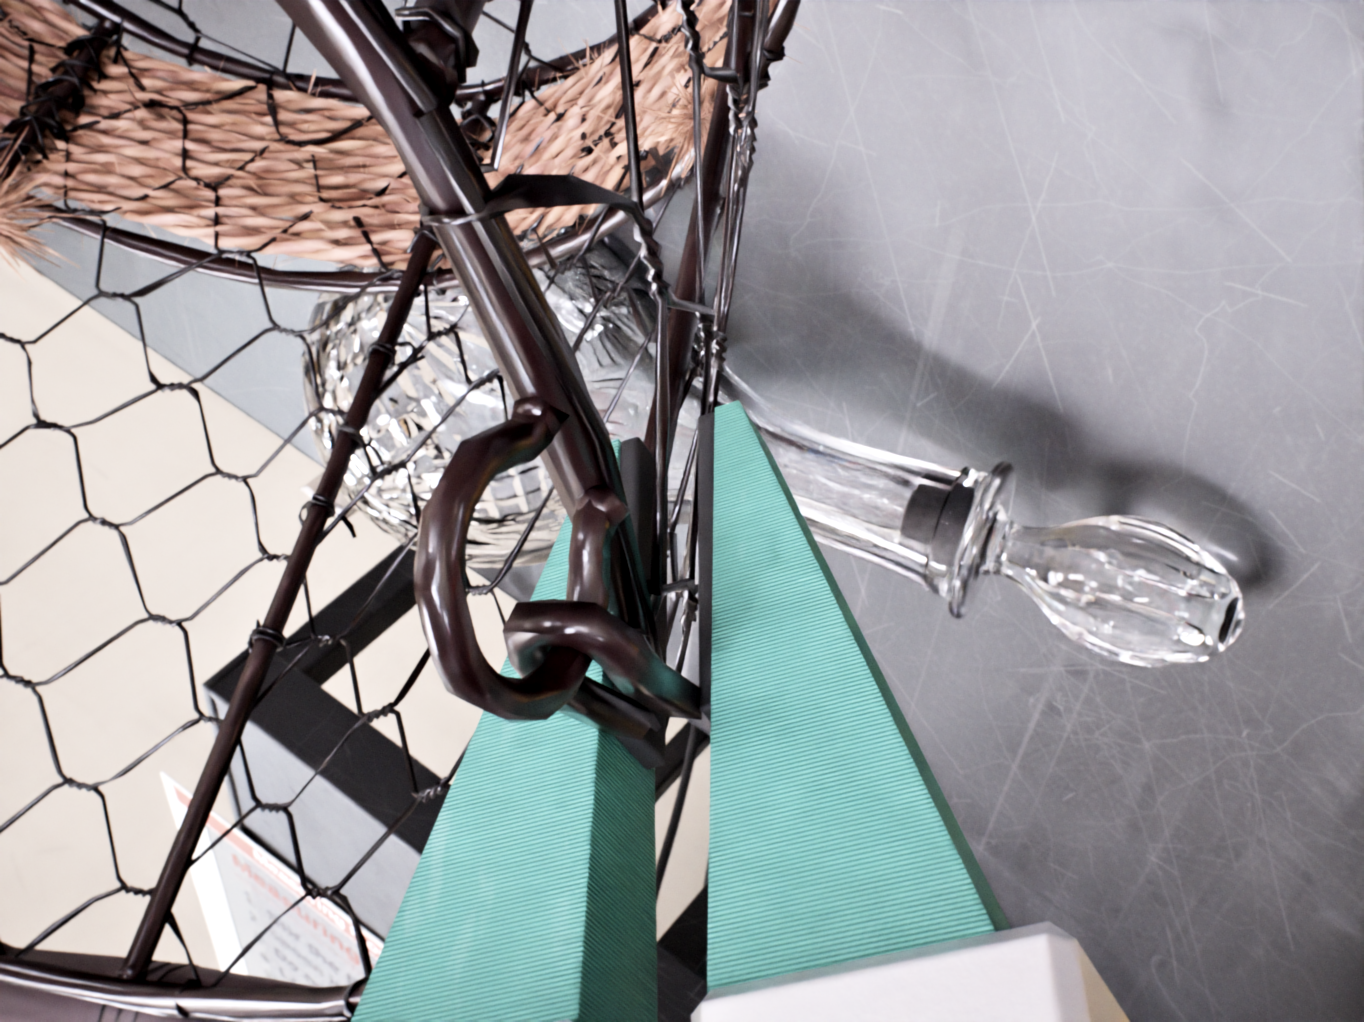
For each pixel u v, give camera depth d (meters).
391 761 0.826
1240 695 0.537
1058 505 0.539
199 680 1.638
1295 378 0.454
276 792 0.880
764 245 0.555
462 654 0.103
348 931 0.929
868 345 0.551
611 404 0.257
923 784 0.116
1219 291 0.453
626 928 0.127
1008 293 0.500
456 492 0.103
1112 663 0.567
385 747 0.831
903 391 0.553
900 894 0.111
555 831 0.127
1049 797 0.632
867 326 0.546
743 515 0.141
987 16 0.448
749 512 0.141
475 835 0.131
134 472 1.809
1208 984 0.638
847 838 0.116
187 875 1.500
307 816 0.871
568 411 0.113
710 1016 0.109
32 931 1.454
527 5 0.108
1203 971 0.635
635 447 0.154
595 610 0.112
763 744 0.124
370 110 0.097
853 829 0.116
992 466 0.548
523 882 0.125
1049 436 0.524
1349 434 0.454
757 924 0.114
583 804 0.128
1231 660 0.531
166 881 0.270
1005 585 0.578
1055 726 0.605
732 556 0.139
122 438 1.840
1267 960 0.607
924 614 0.616
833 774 0.120
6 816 1.525
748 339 0.588
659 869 1.049
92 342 1.935
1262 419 0.469
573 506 0.121
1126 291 0.472
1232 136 0.424
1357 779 0.527
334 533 1.774
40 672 1.630
